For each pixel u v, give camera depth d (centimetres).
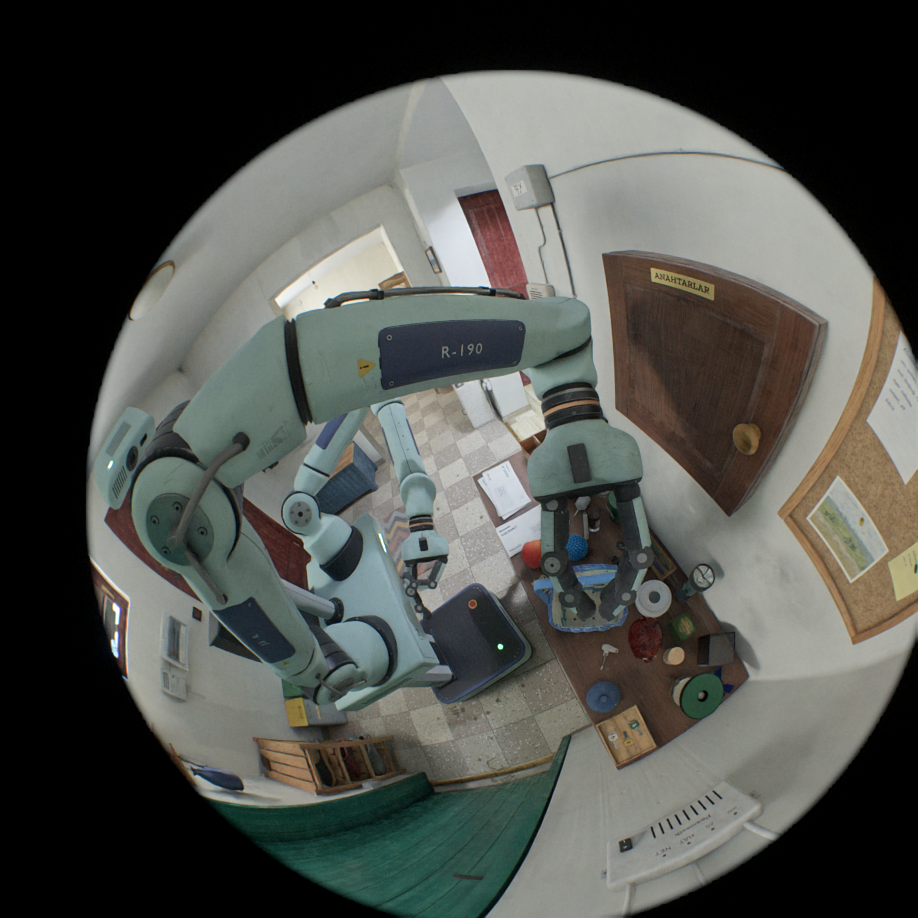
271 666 19.3
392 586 59.9
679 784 20.7
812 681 16.1
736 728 25.4
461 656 116.0
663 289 21.0
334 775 60.9
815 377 12.4
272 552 170.9
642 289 24.1
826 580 16.3
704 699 33.6
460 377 18.5
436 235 108.9
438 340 14.2
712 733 30.5
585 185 20.0
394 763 102.3
